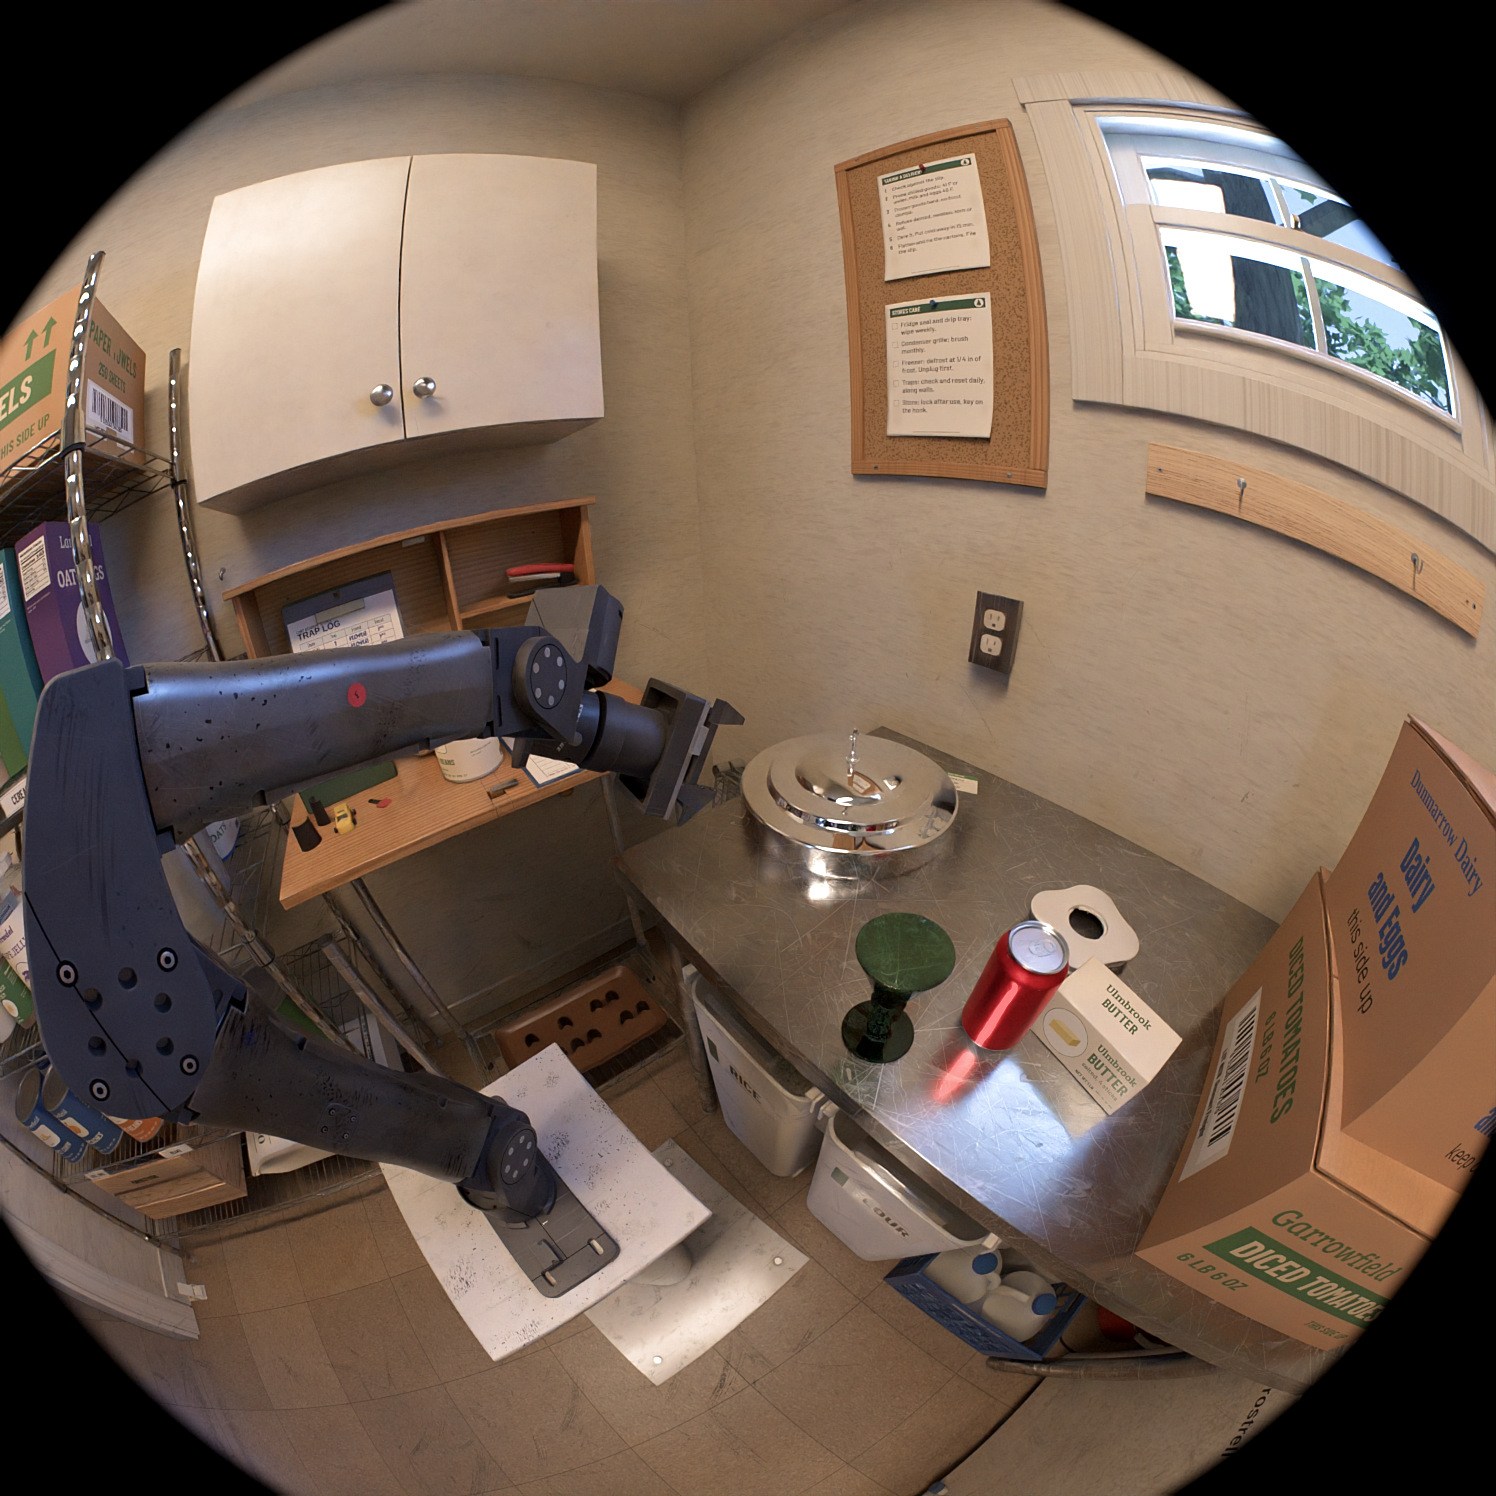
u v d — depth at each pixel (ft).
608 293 2.396
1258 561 1.066
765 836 2.032
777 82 0.959
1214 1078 0.837
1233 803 1.464
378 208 0.842
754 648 3.857
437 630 2.865
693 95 1.307
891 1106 1.108
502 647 0.771
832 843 1.870
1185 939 1.376
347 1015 3.338
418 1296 1.847
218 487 1.158
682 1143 3.304
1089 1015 1.030
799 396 2.520
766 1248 2.496
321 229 0.741
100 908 0.166
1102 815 2.077
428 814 1.984
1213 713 1.459
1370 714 0.786
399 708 0.577
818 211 1.637
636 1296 2.159
